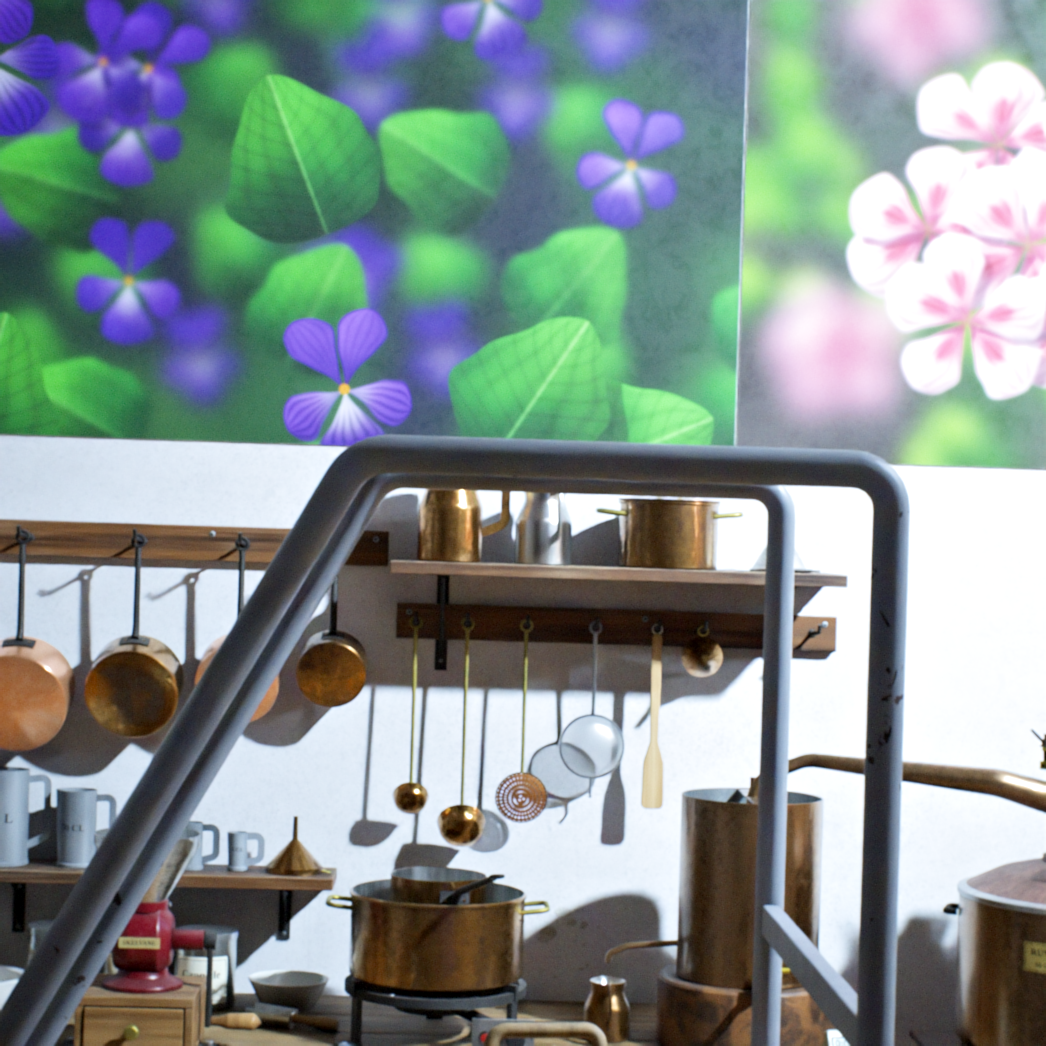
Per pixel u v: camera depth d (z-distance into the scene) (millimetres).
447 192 4461
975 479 4494
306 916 4447
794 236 4482
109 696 4327
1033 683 4494
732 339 4476
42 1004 1683
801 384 4480
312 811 4449
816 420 4480
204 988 4020
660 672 4398
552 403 4464
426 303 4458
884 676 1699
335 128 4455
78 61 4441
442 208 4461
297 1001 4259
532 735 4463
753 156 4480
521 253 4465
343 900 4131
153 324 4442
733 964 4018
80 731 4436
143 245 4442
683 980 4082
